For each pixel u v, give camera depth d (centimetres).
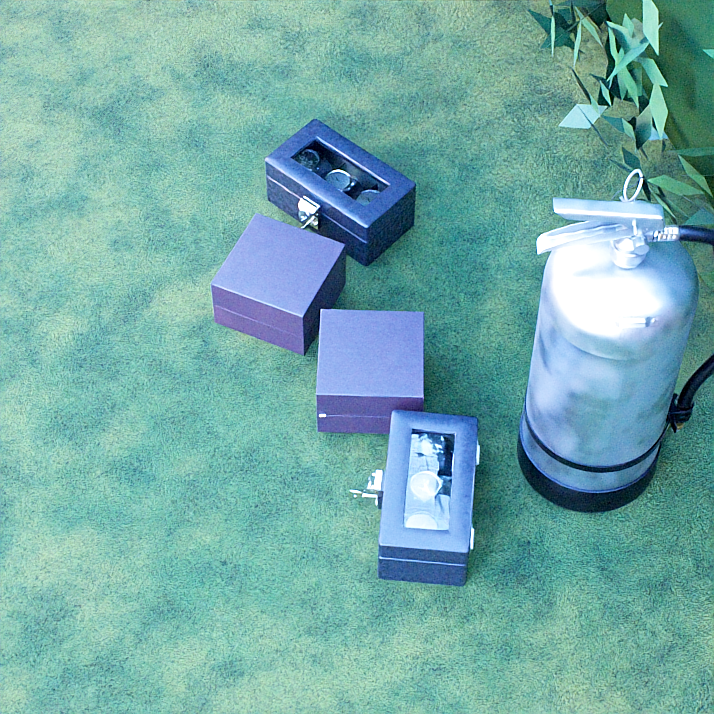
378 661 194.6
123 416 215.7
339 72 254.9
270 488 209.1
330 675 193.5
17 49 257.8
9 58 256.6
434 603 199.3
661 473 210.6
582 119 224.1
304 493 208.6
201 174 241.8
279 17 262.5
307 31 260.5
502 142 246.0
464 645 195.9
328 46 258.4
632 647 195.8
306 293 216.7
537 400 195.7
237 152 244.6
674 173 242.2
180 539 204.5
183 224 235.9
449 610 198.7
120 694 191.9
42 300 227.4
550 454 199.5
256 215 224.9
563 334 181.2
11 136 246.4
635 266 177.8
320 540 204.5
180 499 208.1
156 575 201.5
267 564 202.4
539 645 195.9
